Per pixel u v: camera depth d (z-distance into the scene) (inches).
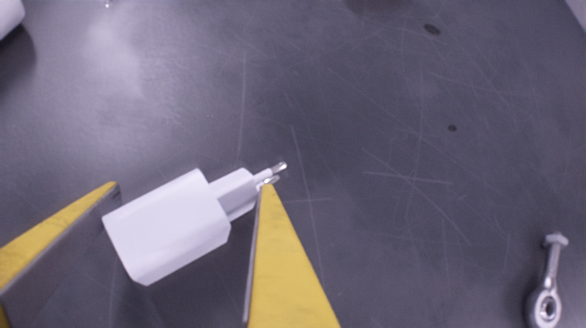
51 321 6.09
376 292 7.56
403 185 8.57
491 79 10.52
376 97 9.30
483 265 8.25
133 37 8.60
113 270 6.72
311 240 7.71
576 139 10.62
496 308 7.92
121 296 6.58
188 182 5.88
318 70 9.25
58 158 7.24
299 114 8.69
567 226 9.24
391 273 7.77
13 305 3.17
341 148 8.59
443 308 7.69
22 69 7.74
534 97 10.75
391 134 9.00
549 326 7.47
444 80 10.02
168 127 7.97
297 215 7.84
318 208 7.98
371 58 9.74
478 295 7.96
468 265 8.18
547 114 10.64
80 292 6.43
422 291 7.75
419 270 7.91
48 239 4.15
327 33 9.75
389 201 8.36
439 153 9.10
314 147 8.47
